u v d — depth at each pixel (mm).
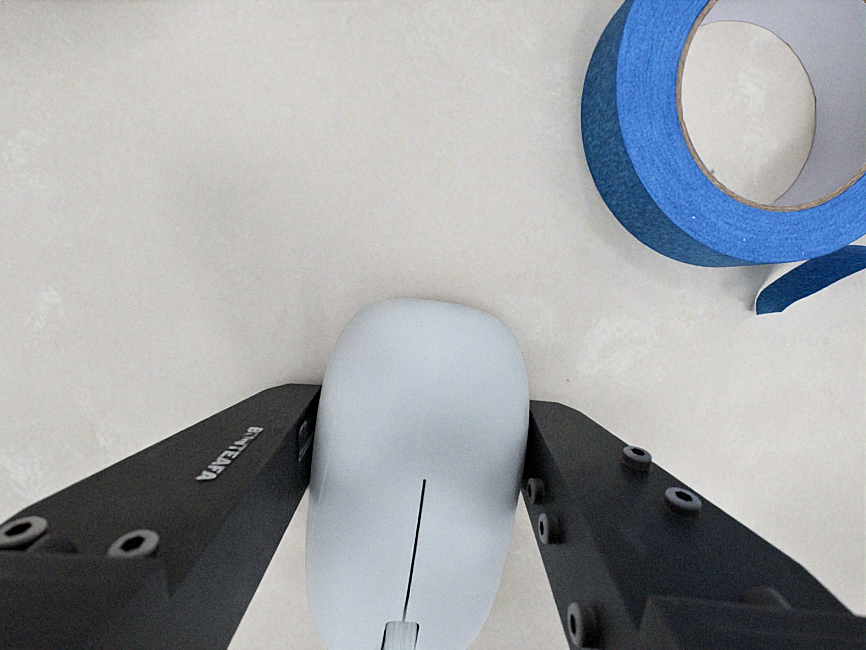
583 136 127
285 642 135
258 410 104
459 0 122
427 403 95
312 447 115
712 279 135
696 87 129
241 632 133
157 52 117
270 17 118
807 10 119
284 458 93
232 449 86
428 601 100
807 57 129
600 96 115
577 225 130
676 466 140
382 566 97
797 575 63
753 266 136
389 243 126
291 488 99
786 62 131
